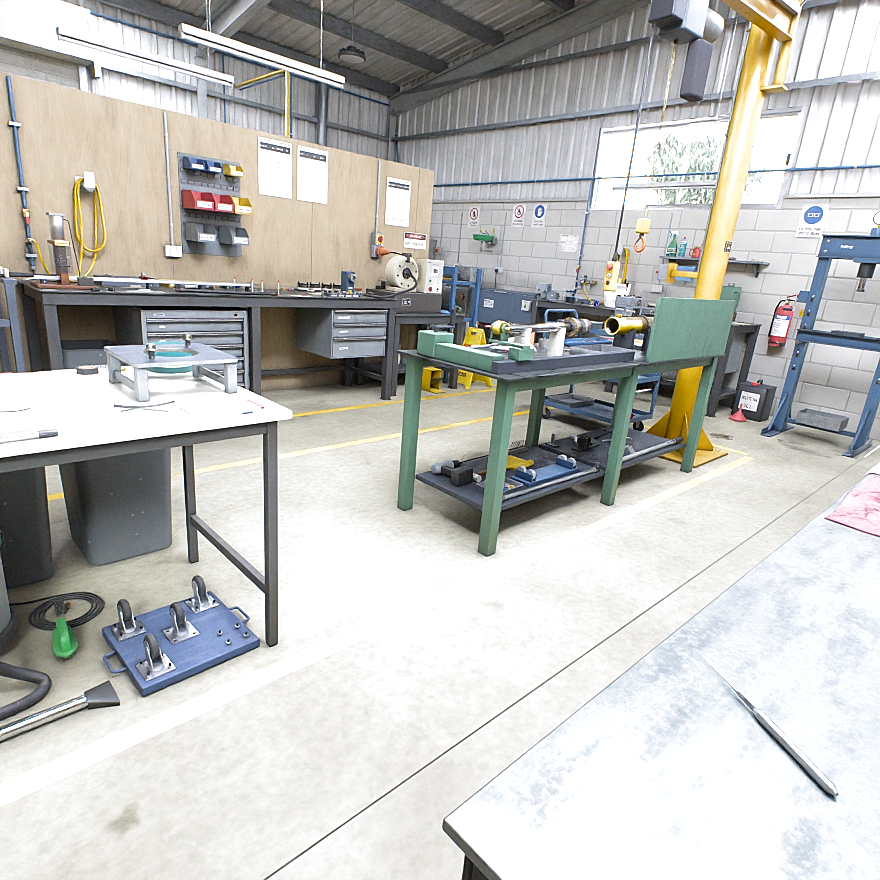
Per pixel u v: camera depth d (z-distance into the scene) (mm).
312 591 2205
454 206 8722
